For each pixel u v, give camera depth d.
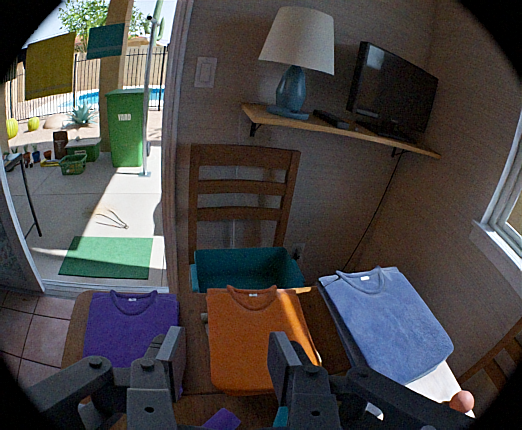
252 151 0.948
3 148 2.468
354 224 1.358
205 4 0.647
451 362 0.773
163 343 0.096
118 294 0.523
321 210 1.253
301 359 0.101
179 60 0.737
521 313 0.499
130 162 2.740
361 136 0.792
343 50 0.834
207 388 0.410
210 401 0.388
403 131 1.095
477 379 0.609
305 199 1.196
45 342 0.933
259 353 0.459
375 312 0.552
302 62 0.620
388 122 0.911
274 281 1.083
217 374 0.400
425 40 0.827
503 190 0.674
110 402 0.062
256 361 0.443
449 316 0.847
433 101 0.882
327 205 1.244
